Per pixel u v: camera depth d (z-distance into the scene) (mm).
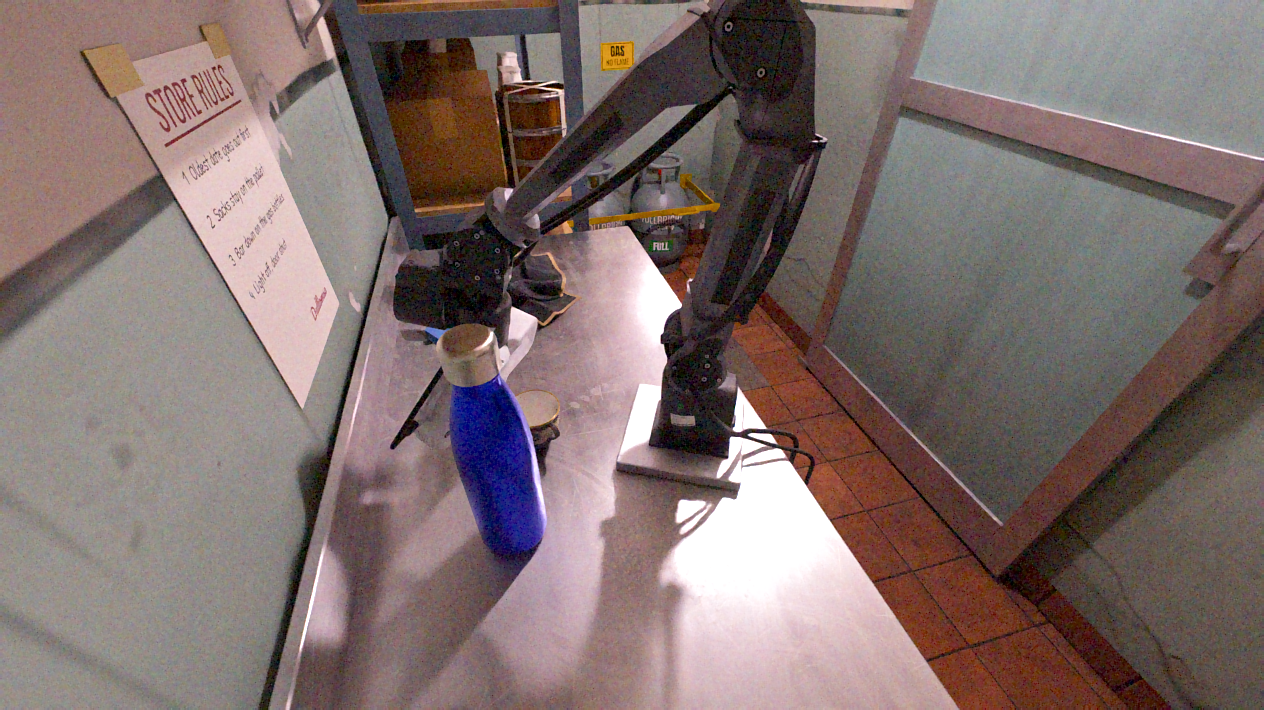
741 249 422
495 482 407
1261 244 773
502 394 380
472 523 523
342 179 765
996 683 1160
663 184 2416
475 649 426
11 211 233
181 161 367
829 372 1921
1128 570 1067
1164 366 915
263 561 385
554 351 756
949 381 1397
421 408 473
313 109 687
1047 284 1100
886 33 1443
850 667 409
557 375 711
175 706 278
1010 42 1089
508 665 415
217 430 357
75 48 288
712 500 540
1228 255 809
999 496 1305
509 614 448
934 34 1262
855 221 1640
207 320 368
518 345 607
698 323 462
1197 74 817
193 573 309
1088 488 1091
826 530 508
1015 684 1157
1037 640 1231
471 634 435
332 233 676
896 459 1642
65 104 274
